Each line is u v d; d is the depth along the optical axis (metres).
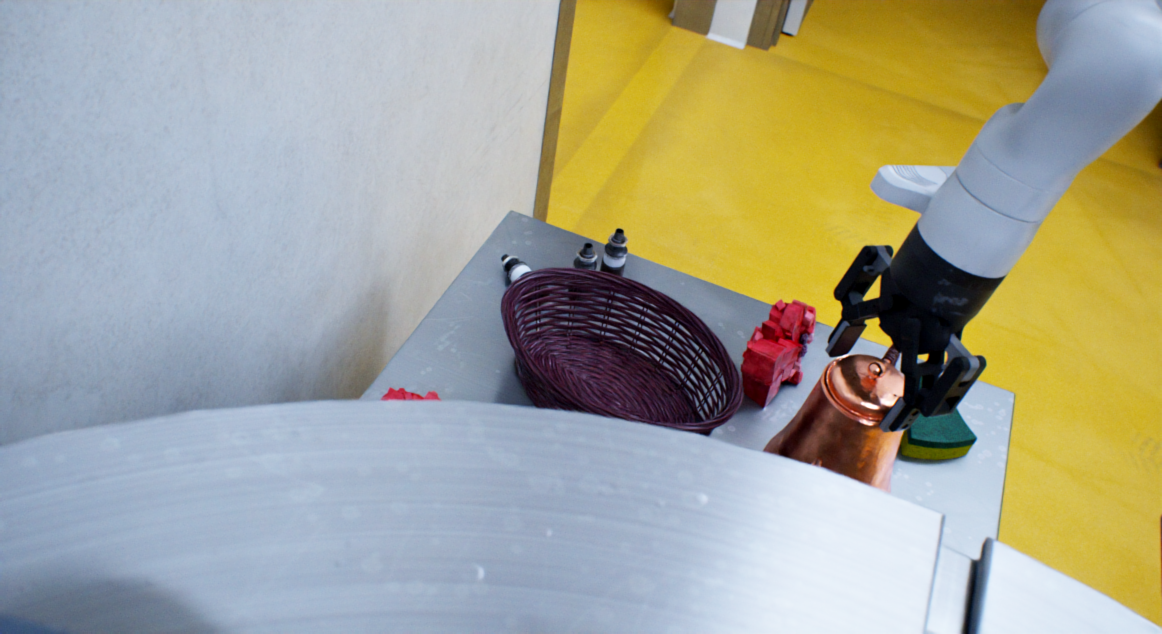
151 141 0.783
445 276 1.524
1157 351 2.136
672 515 0.458
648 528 0.452
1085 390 2.020
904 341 0.798
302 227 1.056
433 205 1.377
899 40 2.991
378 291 1.305
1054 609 0.452
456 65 1.281
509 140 1.577
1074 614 0.452
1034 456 1.874
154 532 0.417
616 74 2.638
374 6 1.032
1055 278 2.269
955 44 3.021
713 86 2.661
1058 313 2.182
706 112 2.566
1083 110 0.640
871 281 0.861
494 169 1.559
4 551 0.403
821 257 2.209
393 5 1.069
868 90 2.756
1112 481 1.856
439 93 1.262
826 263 2.197
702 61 2.746
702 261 2.145
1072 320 2.171
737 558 0.447
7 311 0.705
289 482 0.443
